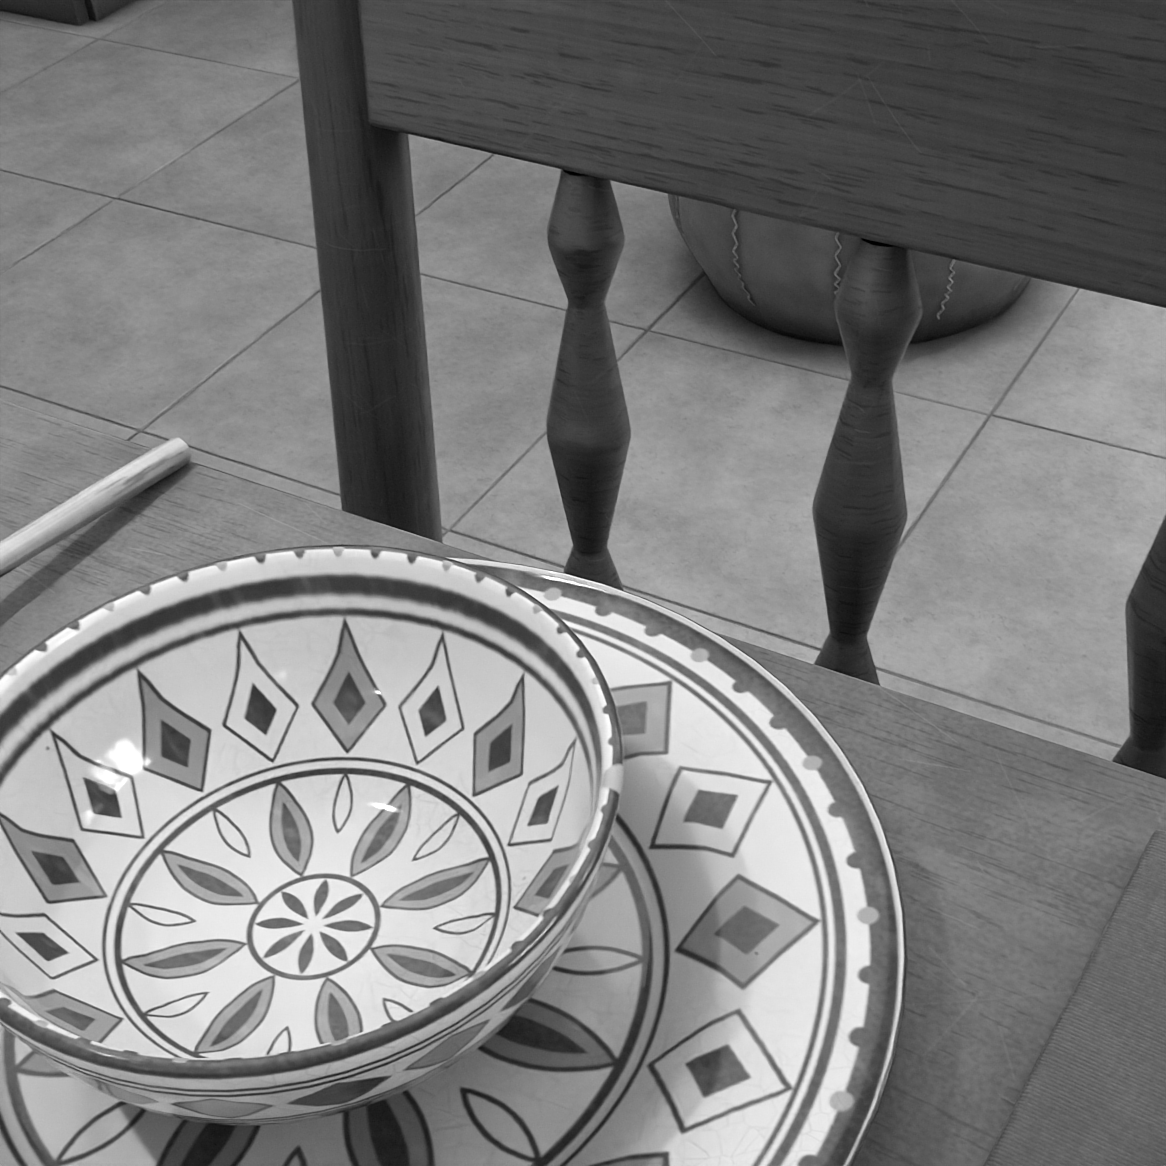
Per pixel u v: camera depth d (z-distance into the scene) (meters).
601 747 0.334
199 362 1.983
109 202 2.309
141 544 0.500
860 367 0.504
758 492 1.723
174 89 2.572
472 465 1.792
